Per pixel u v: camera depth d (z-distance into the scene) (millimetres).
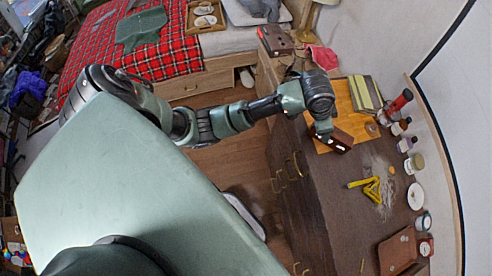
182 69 1349
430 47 427
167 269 94
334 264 549
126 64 1177
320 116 473
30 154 1514
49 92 1806
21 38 1370
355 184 629
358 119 715
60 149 116
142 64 1213
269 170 1532
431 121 517
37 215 97
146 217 104
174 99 1682
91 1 1957
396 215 593
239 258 99
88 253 58
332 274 617
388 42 634
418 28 443
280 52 1022
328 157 665
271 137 1174
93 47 1244
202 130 502
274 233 1380
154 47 1194
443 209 493
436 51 398
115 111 127
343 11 833
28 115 1537
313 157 665
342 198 619
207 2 1275
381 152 674
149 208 106
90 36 1308
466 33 236
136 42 1217
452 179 439
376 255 542
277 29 1056
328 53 1056
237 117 478
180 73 1370
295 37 1129
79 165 113
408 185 630
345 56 981
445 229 469
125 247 89
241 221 108
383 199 614
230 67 1488
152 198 108
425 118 542
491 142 247
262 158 1561
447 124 441
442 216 495
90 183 109
